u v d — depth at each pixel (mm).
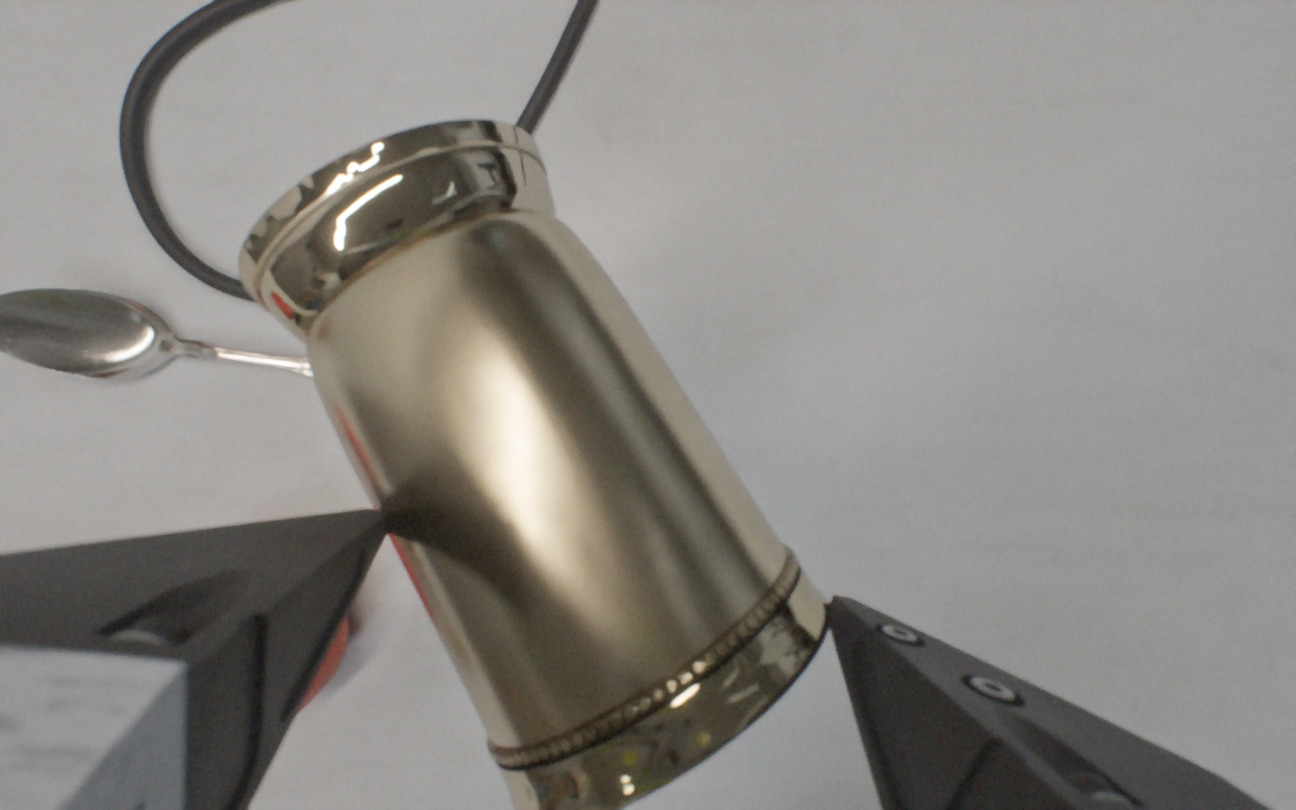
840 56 259
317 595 94
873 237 261
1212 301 263
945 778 93
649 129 258
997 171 261
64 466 259
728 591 115
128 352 255
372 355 116
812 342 261
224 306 258
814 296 261
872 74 259
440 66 257
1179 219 262
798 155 260
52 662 59
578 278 126
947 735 94
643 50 258
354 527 113
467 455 112
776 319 261
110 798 56
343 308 118
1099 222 262
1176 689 267
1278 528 266
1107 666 266
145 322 255
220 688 70
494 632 113
